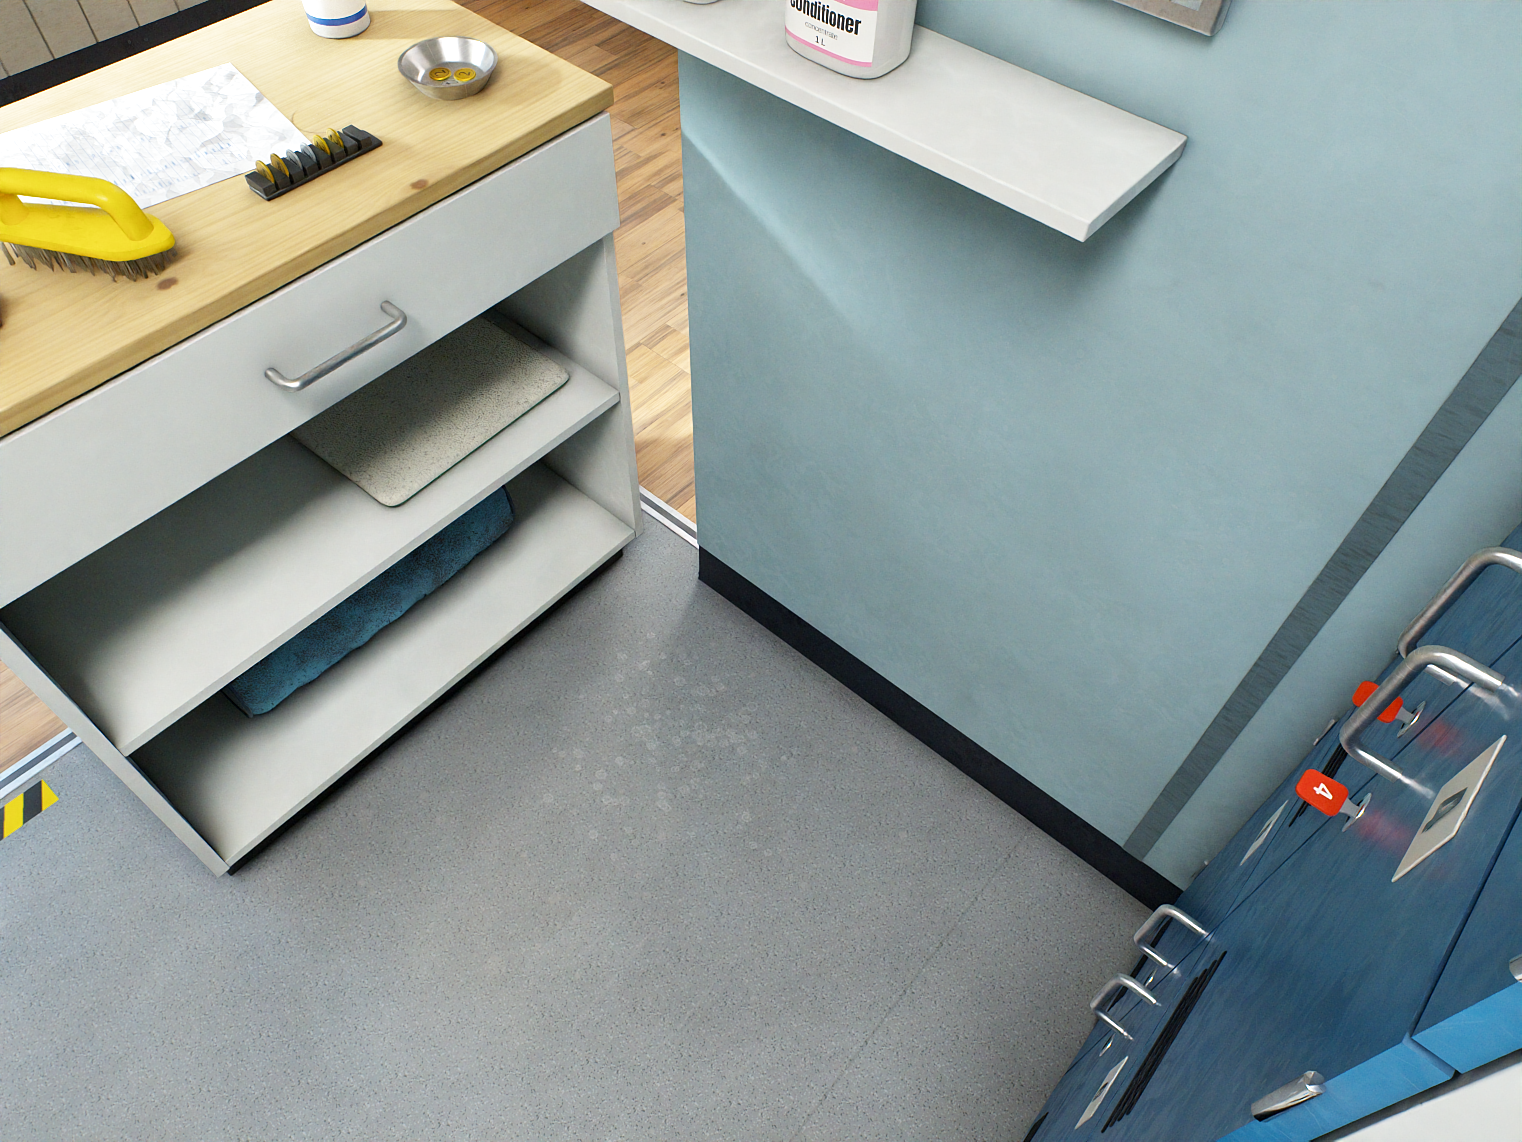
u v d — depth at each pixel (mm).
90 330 967
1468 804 443
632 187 2648
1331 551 1001
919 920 1570
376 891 1584
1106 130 860
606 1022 1479
